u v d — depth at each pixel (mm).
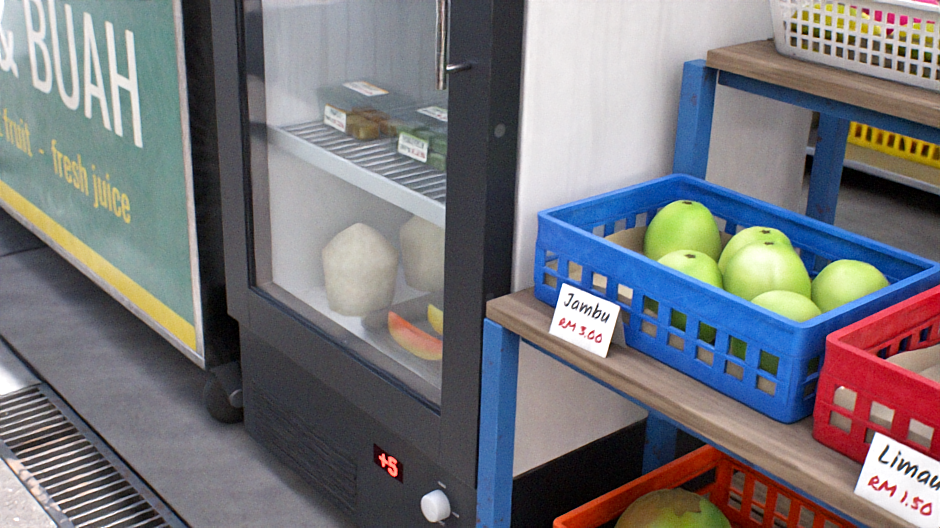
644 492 1502
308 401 1792
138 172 2001
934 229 3101
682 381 1162
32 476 1947
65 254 2380
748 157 1600
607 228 1375
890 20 1343
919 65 1220
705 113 1412
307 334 1705
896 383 985
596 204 1349
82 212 2250
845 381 1025
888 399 995
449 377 1449
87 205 2221
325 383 1738
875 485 981
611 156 1421
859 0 1244
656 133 1461
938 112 1170
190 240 1905
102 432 2077
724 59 1358
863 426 1021
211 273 1926
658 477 1503
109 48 1976
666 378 1167
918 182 3084
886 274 1241
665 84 1442
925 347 1159
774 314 1074
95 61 2035
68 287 2620
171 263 1982
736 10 1483
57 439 2051
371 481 1699
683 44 1439
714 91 1410
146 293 2096
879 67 1258
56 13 2122
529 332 1272
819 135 1629
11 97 2413
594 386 1545
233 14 1657
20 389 2207
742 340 1123
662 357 1191
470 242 1353
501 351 1317
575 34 1317
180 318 2005
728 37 1490
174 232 1943
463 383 1429
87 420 2115
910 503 959
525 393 1461
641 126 1439
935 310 1148
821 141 1628
